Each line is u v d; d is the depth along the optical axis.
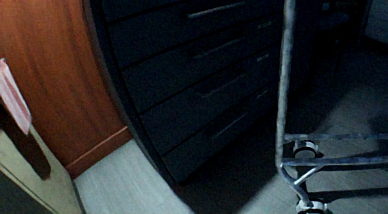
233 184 0.821
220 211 0.710
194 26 0.498
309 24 1.038
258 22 0.712
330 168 0.957
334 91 1.483
